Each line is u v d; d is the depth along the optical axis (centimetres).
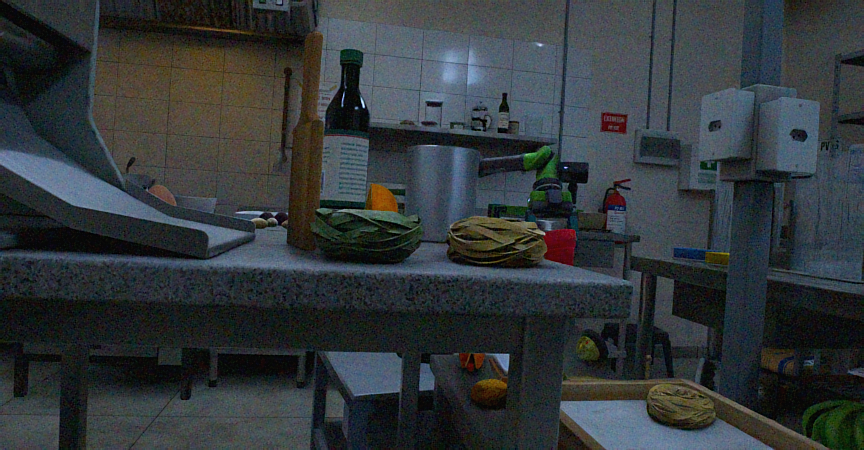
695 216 358.6
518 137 305.5
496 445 75.3
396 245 40.4
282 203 311.8
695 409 69.7
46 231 38.1
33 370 253.4
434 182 71.6
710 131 87.6
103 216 34.4
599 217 296.3
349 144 70.3
